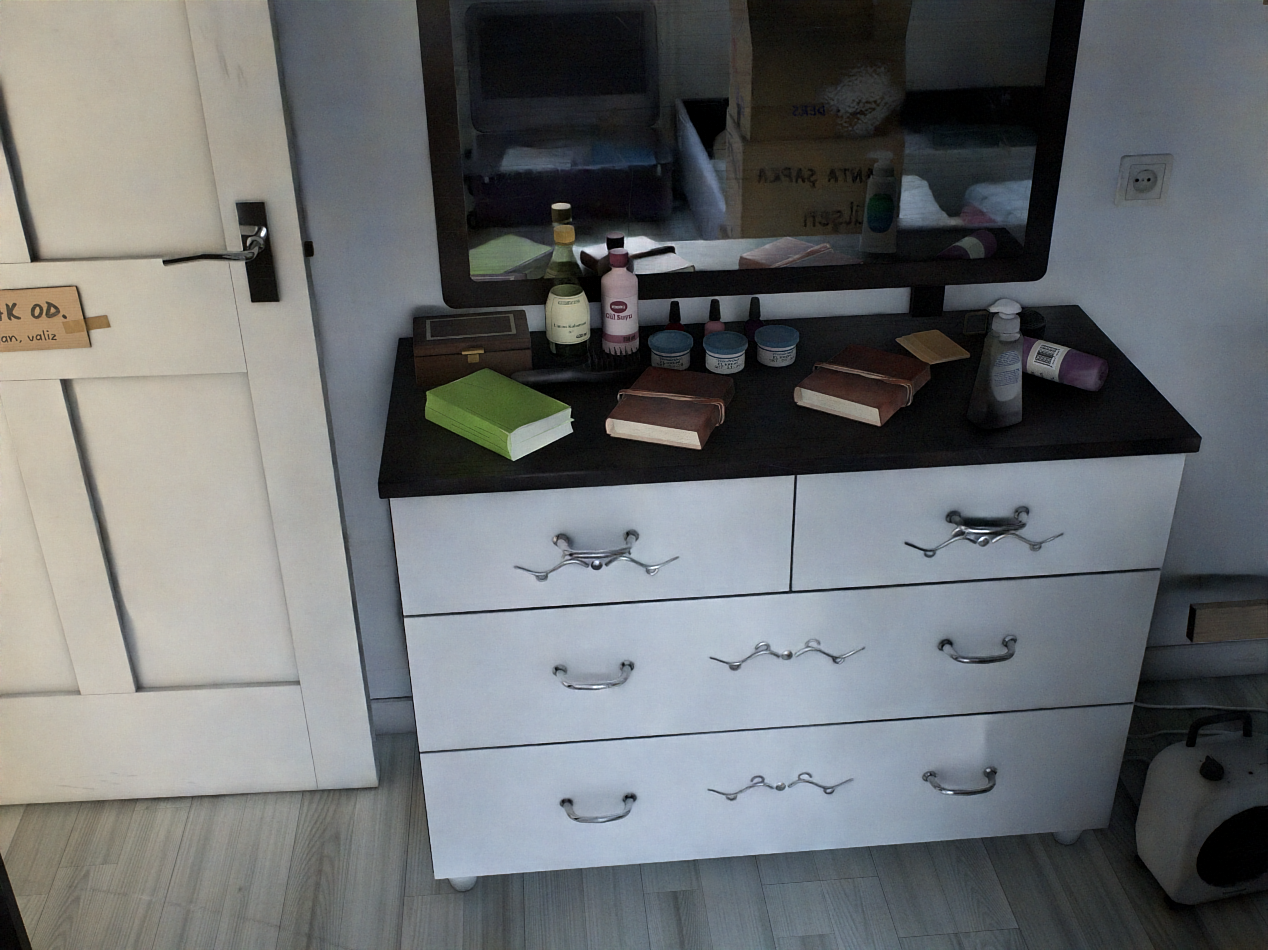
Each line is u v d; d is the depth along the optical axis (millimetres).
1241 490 2492
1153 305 2294
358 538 2379
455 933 2164
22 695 2310
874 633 1993
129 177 1898
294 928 2177
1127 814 2368
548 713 2012
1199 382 2374
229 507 2162
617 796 2103
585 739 2042
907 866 2272
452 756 2036
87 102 1845
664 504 1855
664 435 1861
